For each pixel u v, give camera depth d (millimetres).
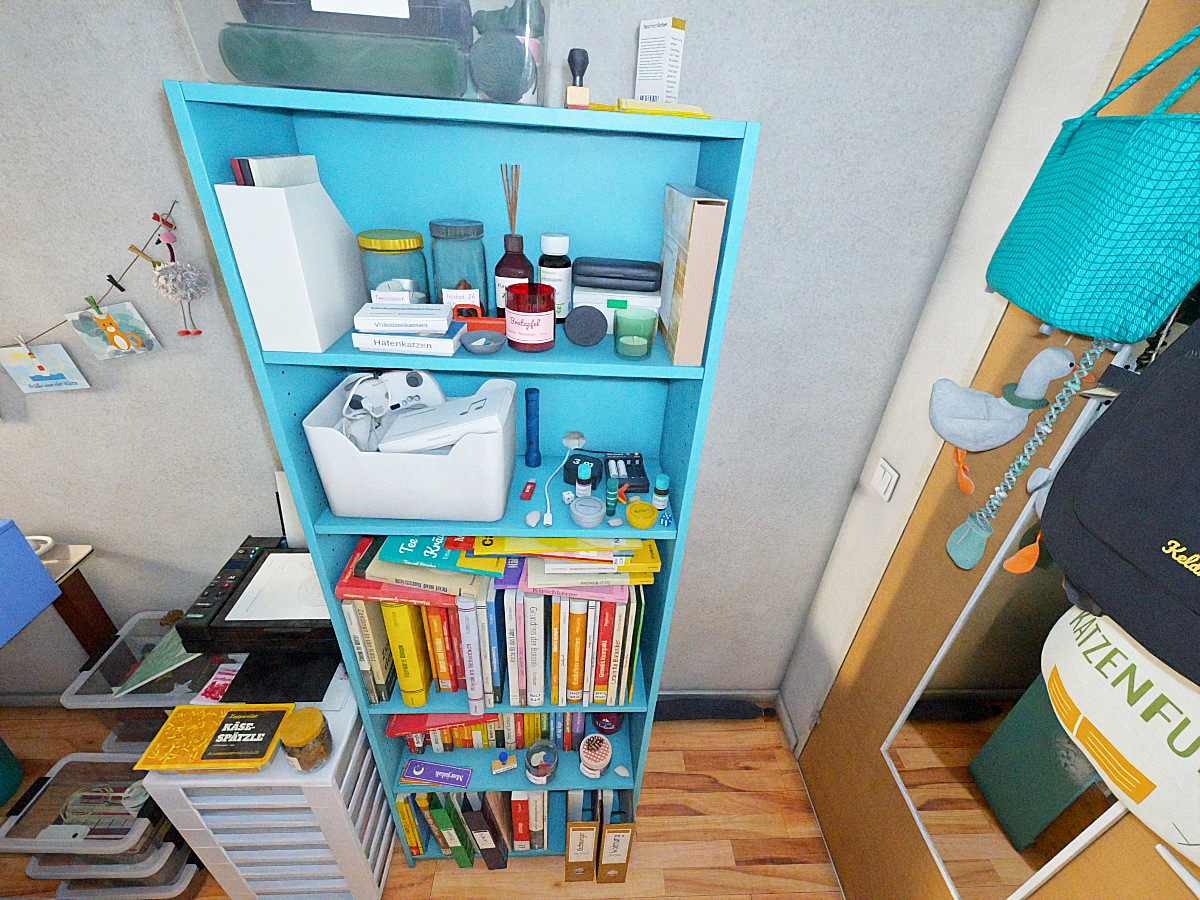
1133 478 497
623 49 904
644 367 690
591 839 1241
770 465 1376
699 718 1810
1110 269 577
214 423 1241
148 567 1464
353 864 1228
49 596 1201
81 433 1240
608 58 910
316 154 738
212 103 558
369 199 771
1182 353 486
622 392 953
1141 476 490
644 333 787
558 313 804
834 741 1491
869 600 1336
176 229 1021
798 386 1259
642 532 839
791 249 1091
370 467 765
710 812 1584
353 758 1153
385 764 1165
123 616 1558
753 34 902
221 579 1226
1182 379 472
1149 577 476
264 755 1021
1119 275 577
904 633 1197
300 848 1224
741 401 1273
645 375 696
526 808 1295
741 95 947
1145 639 482
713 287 646
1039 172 732
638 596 990
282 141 693
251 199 569
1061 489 580
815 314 1167
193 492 1340
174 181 978
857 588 1407
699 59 917
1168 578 457
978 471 994
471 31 659
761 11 886
